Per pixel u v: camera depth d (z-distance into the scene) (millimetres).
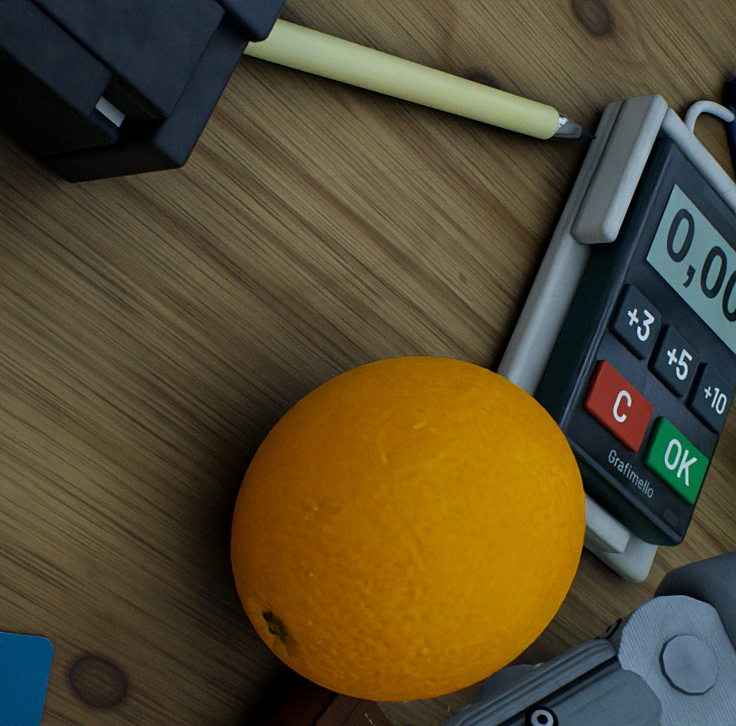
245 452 384
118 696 359
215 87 322
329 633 335
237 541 352
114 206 358
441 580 330
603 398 434
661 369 451
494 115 431
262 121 387
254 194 386
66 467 350
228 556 380
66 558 350
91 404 354
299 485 339
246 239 384
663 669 178
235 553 354
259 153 387
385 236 415
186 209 372
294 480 340
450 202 432
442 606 332
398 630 332
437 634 334
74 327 351
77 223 352
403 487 331
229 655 381
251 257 385
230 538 381
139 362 363
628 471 444
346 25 406
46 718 347
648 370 450
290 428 352
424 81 411
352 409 345
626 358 443
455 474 334
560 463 353
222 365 379
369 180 411
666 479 454
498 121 434
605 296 440
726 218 476
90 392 354
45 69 291
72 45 295
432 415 341
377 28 413
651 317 448
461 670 343
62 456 349
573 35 467
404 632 332
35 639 344
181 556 371
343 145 405
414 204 422
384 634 332
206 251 376
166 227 368
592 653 178
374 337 413
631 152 453
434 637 334
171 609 369
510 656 352
